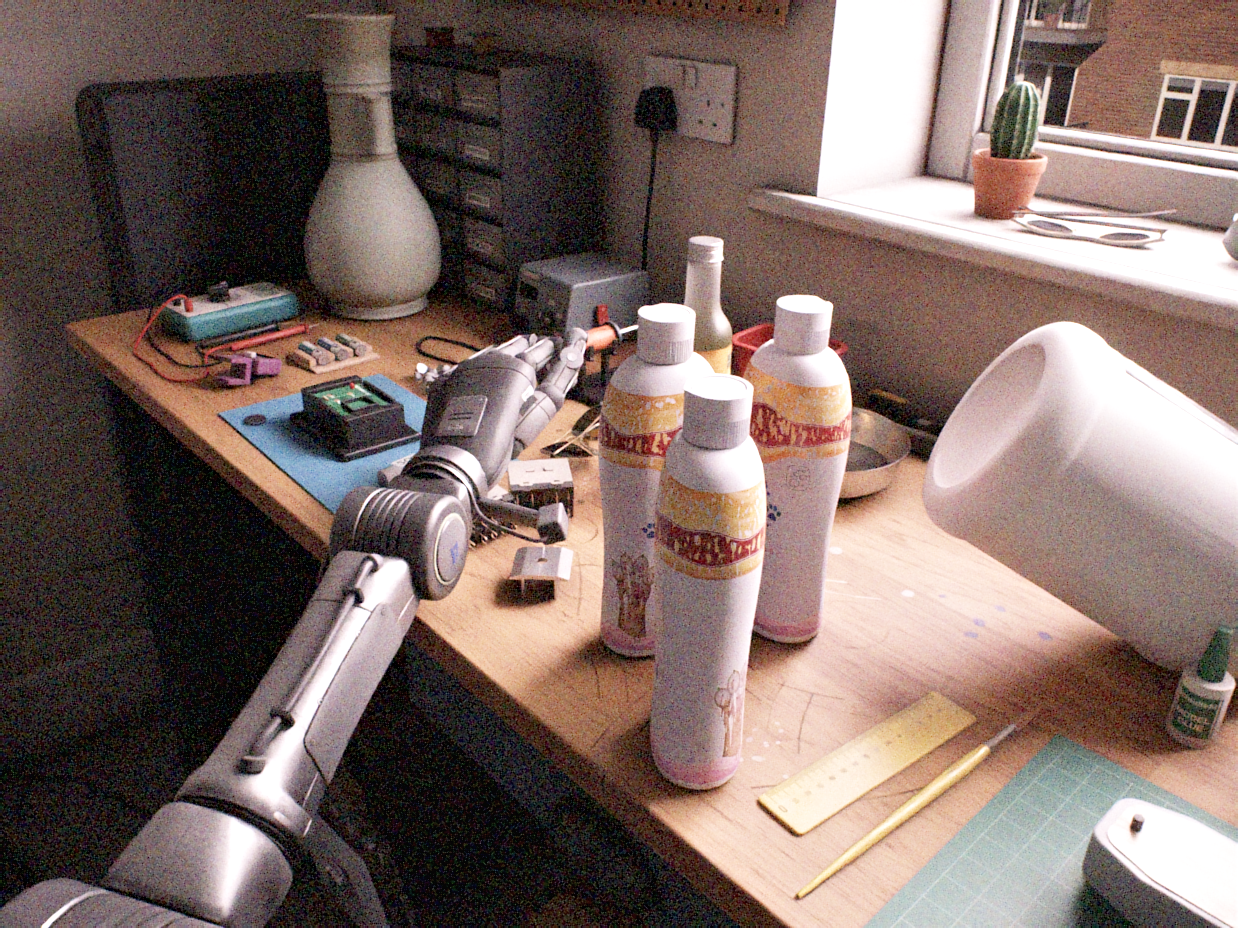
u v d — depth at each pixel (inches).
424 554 26.40
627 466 24.81
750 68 45.42
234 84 52.71
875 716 25.70
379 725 52.87
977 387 28.36
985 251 38.03
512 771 28.08
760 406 25.87
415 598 26.76
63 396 60.78
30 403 59.70
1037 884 21.05
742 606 21.05
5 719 64.48
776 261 47.41
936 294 41.65
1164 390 24.88
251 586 62.99
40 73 54.43
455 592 30.19
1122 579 24.58
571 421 41.19
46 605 64.37
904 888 20.89
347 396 39.59
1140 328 35.99
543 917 52.05
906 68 45.77
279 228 56.39
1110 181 43.16
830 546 32.98
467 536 28.74
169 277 53.37
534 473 34.25
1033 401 24.27
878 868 21.44
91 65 55.87
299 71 58.26
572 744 24.58
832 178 44.95
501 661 27.34
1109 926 20.18
